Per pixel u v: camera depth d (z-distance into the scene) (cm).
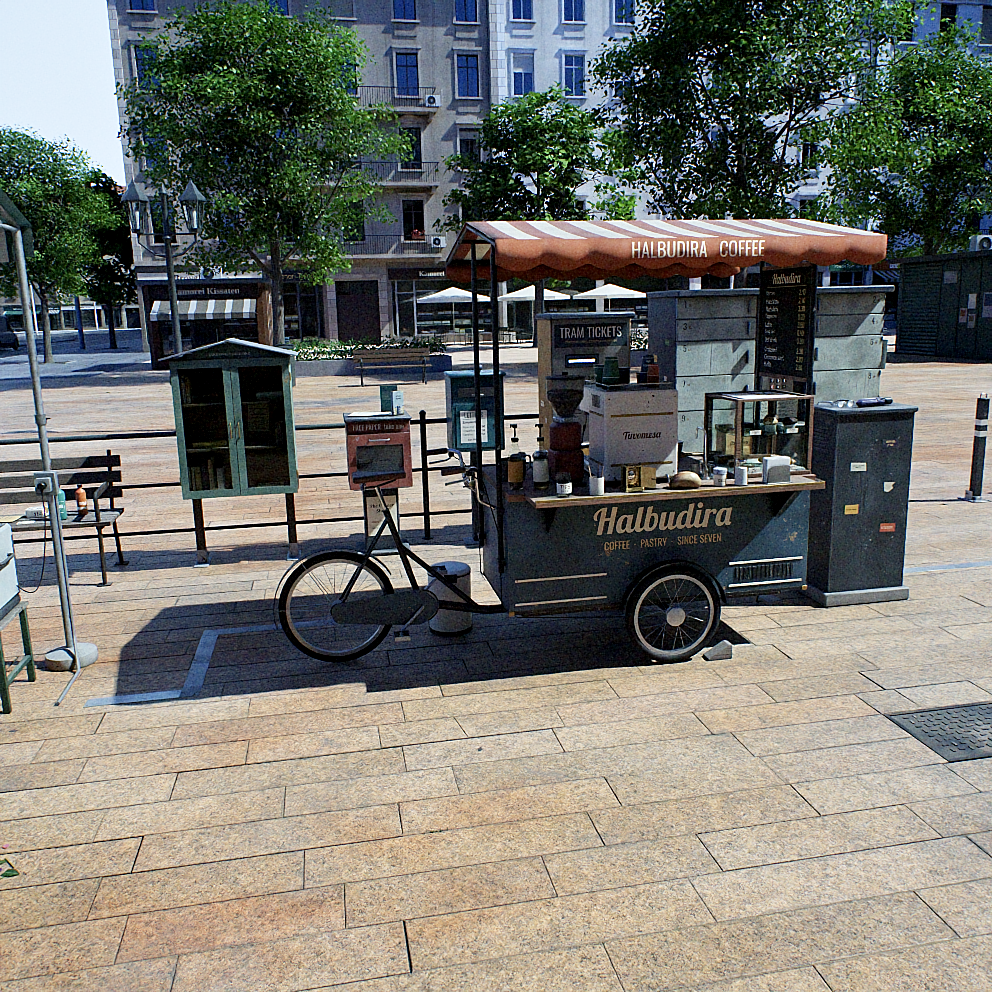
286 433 627.3
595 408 438.3
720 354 657.7
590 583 440.6
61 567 458.3
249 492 630.3
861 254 395.3
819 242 390.7
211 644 489.7
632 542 440.7
